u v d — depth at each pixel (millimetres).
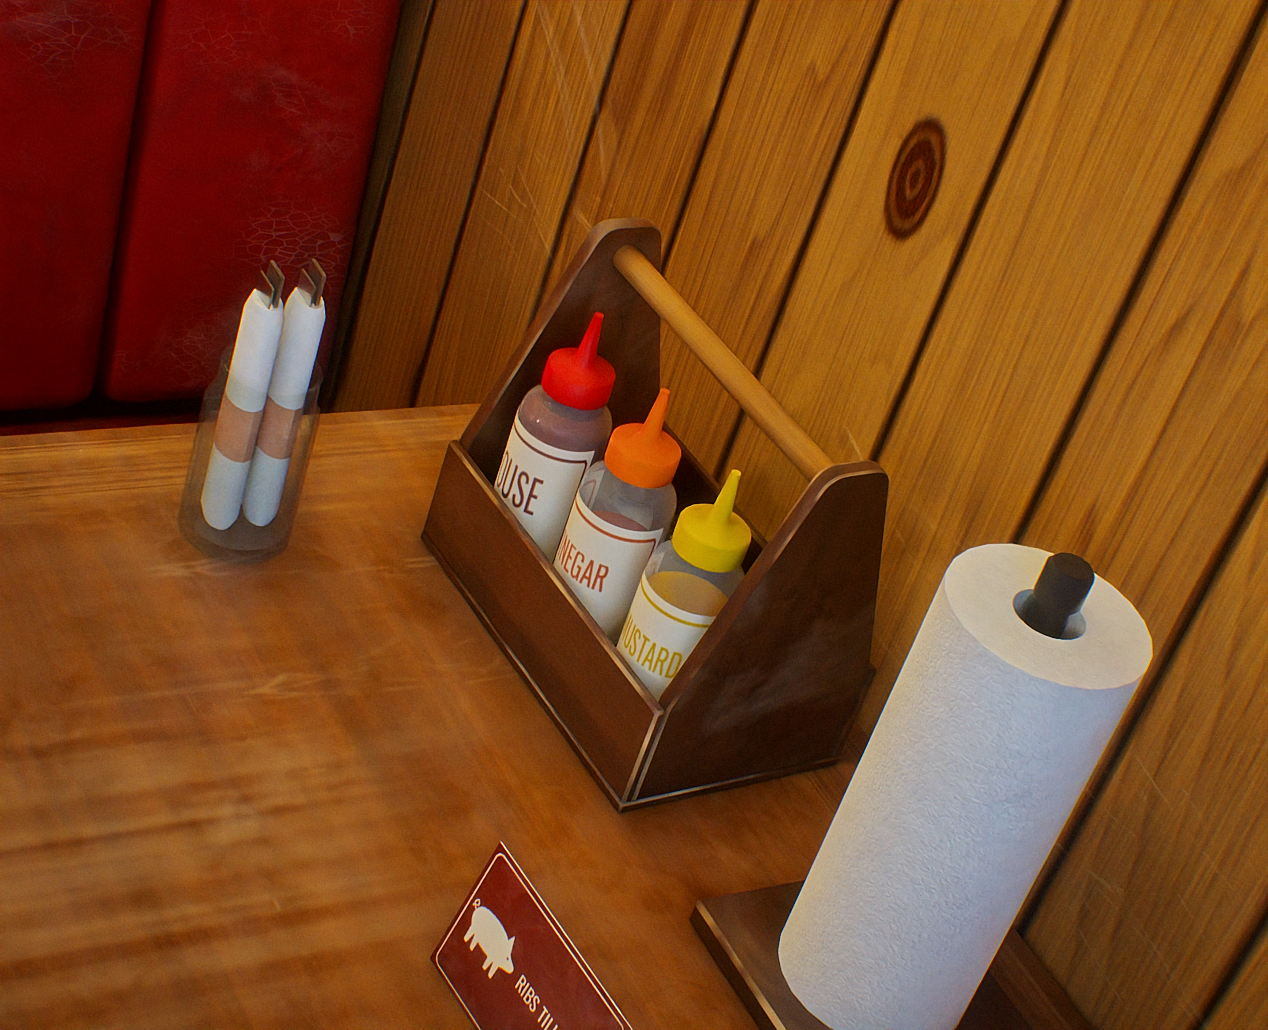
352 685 1522
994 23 1470
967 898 1305
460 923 1338
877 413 1601
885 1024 1362
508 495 1587
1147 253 1376
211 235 2106
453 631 1592
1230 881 1360
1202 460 1353
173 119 2024
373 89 2106
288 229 2142
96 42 1947
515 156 1979
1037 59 1440
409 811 1446
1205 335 1343
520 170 1974
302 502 1657
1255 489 1321
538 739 1530
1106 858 1447
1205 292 1340
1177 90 1345
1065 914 1482
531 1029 1290
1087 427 1431
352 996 1318
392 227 2177
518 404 1611
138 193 2057
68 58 1943
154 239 2081
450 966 1342
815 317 1650
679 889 1457
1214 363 1339
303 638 1544
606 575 1525
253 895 1356
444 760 1490
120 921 1313
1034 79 1444
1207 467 1350
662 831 1494
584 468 1569
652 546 1520
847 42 1595
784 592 1436
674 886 1458
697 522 1449
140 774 1407
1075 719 1232
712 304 1754
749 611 1430
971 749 1251
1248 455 1323
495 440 1621
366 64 2085
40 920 1298
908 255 1559
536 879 1430
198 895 1345
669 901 1447
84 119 1981
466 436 1614
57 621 1491
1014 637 1237
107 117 1991
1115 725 1264
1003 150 1473
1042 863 1322
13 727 1408
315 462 1698
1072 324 1434
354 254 2247
